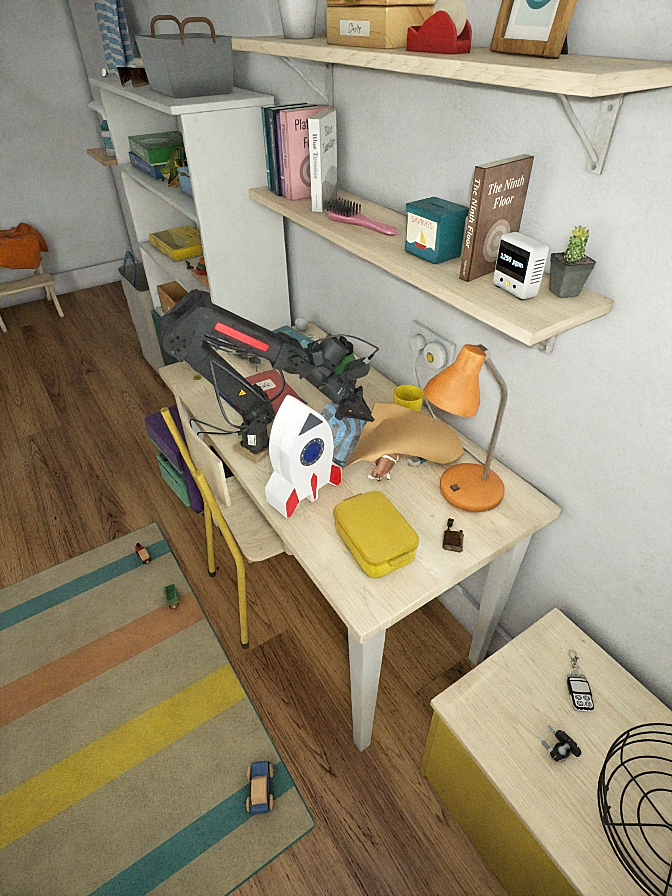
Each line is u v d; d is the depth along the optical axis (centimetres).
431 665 157.8
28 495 213.6
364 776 135.5
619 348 90.0
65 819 128.5
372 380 152.7
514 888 111.1
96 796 132.2
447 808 130.0
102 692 152.0
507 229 93.1
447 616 170.2
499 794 100.5
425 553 105.2
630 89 62.7
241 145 148.7
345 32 94.9
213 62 143.5
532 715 106.3
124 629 167.2
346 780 134.8
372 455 114.2
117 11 206.7
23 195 319.7
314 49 97.1
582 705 106.5
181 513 205.4
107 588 178.9
